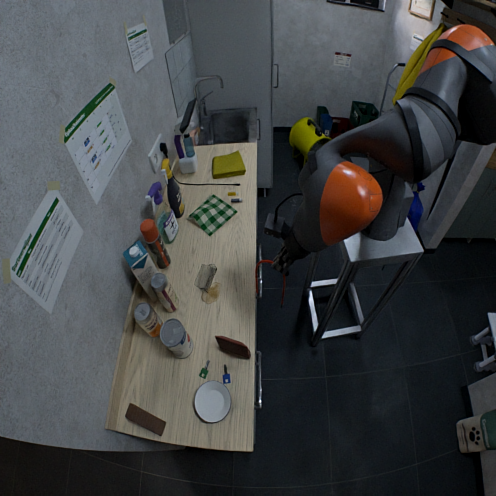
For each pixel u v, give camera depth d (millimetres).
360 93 2632
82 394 489
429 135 319
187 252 943
